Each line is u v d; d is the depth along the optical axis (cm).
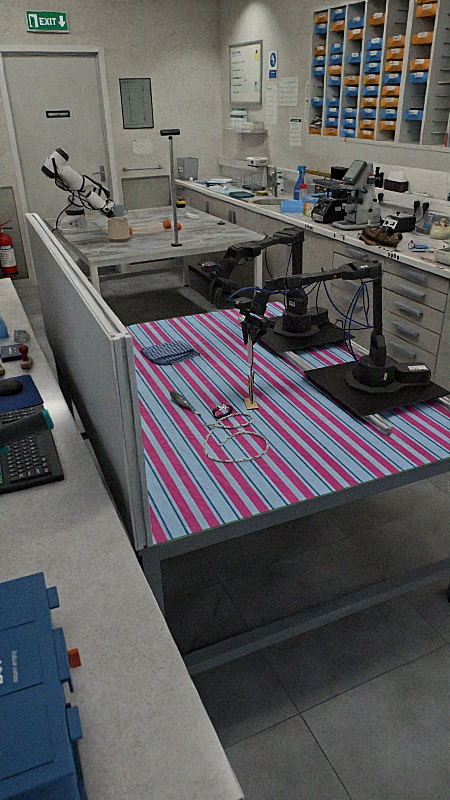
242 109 535.4
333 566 234.3
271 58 489.0
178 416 198.8
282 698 183.7
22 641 82.3
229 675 191.2
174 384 220.7
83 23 511.5
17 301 256.3
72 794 68.7
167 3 532.2
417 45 316.2
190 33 550.9
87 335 141.7
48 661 79.5
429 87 308.2
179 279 598.7
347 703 181.8
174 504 156.3
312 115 413.0
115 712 85.1
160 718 84.2
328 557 238.8
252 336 193.8
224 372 229.4
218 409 195.0
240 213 474.6
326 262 376.2
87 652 94.4
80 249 392.8
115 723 83.7
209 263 213.9
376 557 238.3
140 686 88.8
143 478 132.1
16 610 87.3
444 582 225.7
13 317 237.9
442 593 220.8
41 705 73.6
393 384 207.6
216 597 220.8
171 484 164.3
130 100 553.5
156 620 99.9
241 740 172.2
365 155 366.1
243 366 234.2
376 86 346.2
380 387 205.7
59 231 445.9
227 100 577.9
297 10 443.1
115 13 518.4
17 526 122.3
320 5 417.2
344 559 237.7
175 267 560.6
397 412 198.8
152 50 543.5
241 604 217.6
